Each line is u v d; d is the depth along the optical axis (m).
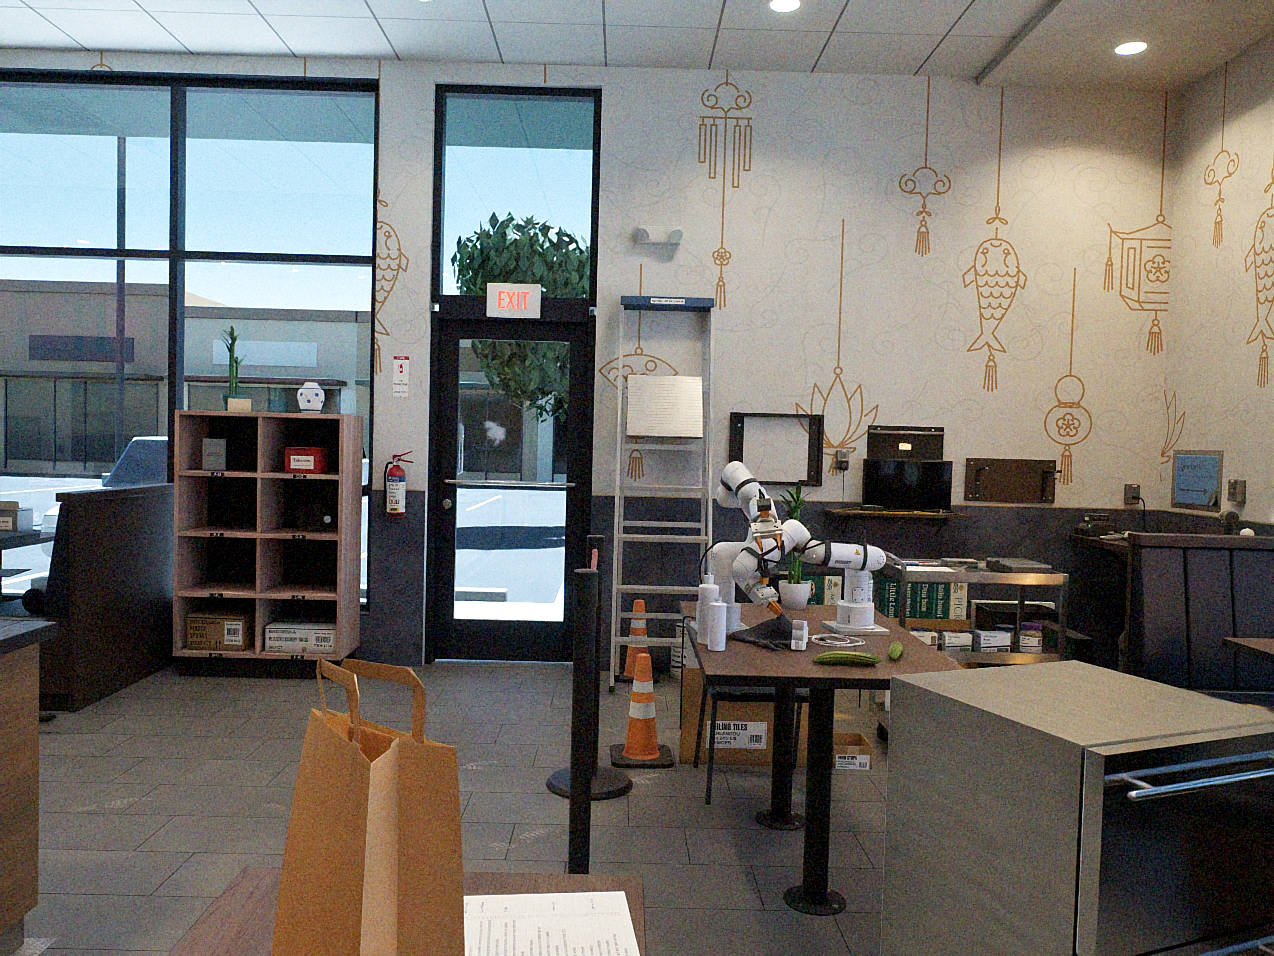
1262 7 4.666
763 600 3.084
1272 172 4.907
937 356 5.823
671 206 5.779
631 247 5.787
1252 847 1.944
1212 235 5.397
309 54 5.685
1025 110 5.770
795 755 4.147
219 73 5.733
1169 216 5.799
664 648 5.868
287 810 3.563
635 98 5.753
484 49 5.544
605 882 1.461
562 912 1.357
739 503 3.197
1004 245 5.800
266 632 5.479
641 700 4.202
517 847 3.294
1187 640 3.896
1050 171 5.785
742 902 2.940
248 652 5.470
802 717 4.193
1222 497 5.244
